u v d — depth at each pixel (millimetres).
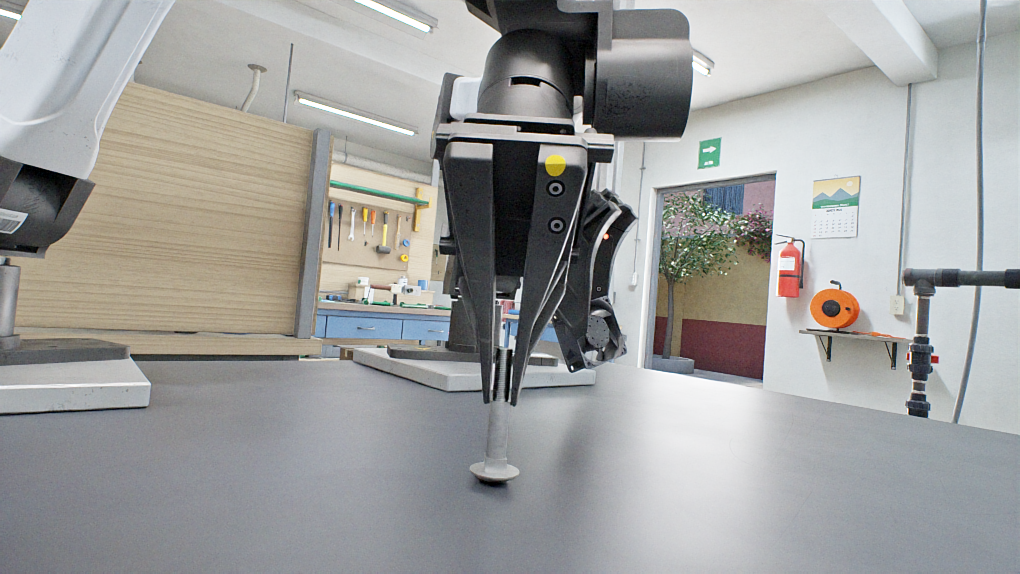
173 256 1047
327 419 357
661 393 606
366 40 3560
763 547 211
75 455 248
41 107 336
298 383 479
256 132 1137
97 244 972
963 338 2998
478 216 241
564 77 306
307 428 330
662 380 729
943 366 3056
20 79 336
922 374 2123
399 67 3716
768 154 3956
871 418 552
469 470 276
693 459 334
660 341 10989
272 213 1161
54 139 350
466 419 392
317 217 1192
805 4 2869
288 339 1159
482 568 176
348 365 620
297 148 1191
